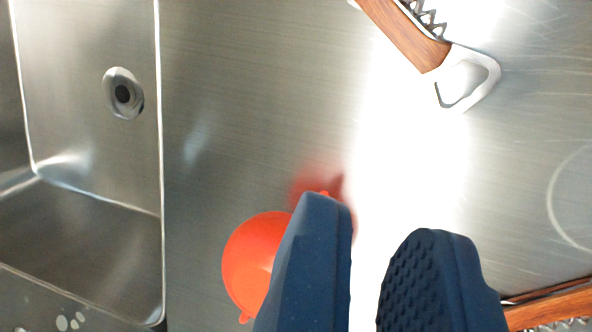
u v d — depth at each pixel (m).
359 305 0.347
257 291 0.272
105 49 0.573
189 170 0.365
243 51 0.312
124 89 0.582
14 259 0.526
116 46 0.565
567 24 0.236
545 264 0.283
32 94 0.650
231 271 0.277
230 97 0.328
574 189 0.262
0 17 0.600
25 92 0.654
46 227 0.591
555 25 0.238
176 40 0.329
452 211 0.294
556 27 0.238
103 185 0.657
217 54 0.320
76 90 0.615
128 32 0.551
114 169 0.638
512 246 0.287
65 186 0.687
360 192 0.314
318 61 0.294
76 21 0.575
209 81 0.330
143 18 0.536
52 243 0.561
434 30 0.262
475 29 0.254
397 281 0.121
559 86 0.247
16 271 0.514
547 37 0.242
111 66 0.578
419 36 0.252
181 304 0.422
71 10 0.572
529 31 0.244
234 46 0.313
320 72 0.296
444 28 0.250
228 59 0.318
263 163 0.336
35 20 0.601
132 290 0.499
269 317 0.091
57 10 0.581
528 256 0.285
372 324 0.348
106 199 0.663
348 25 0.279
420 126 0.283
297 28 0.292
